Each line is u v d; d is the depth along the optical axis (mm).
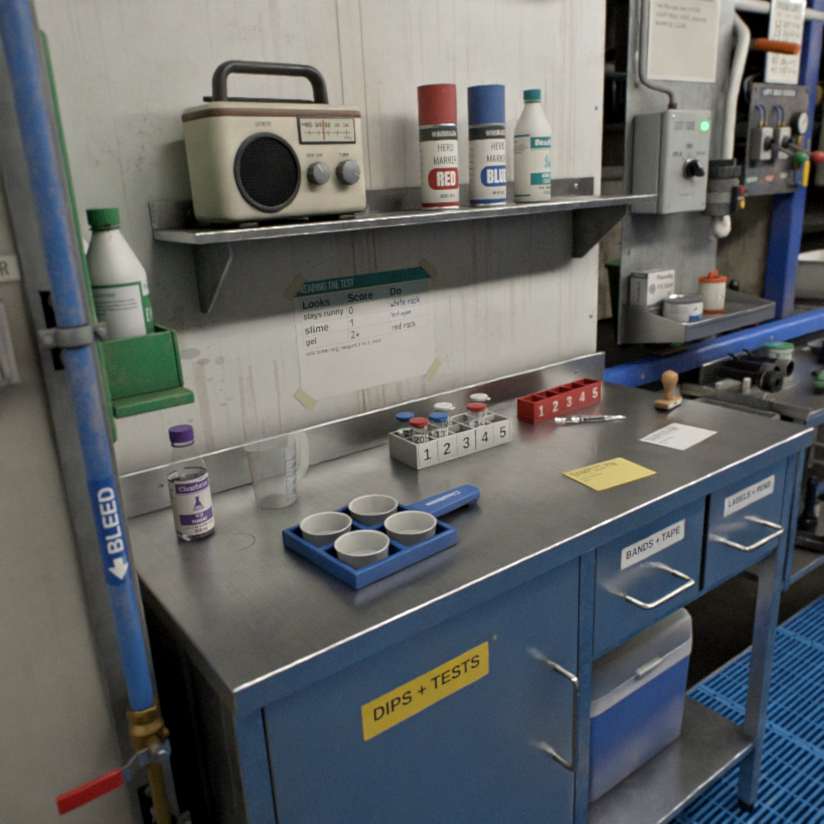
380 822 936
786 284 2392
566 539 1003
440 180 1254
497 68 1413
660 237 1847
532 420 1467
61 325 680
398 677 900
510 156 1479
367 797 913
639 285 1778
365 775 902
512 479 1208
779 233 2369
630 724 1470
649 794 1470
